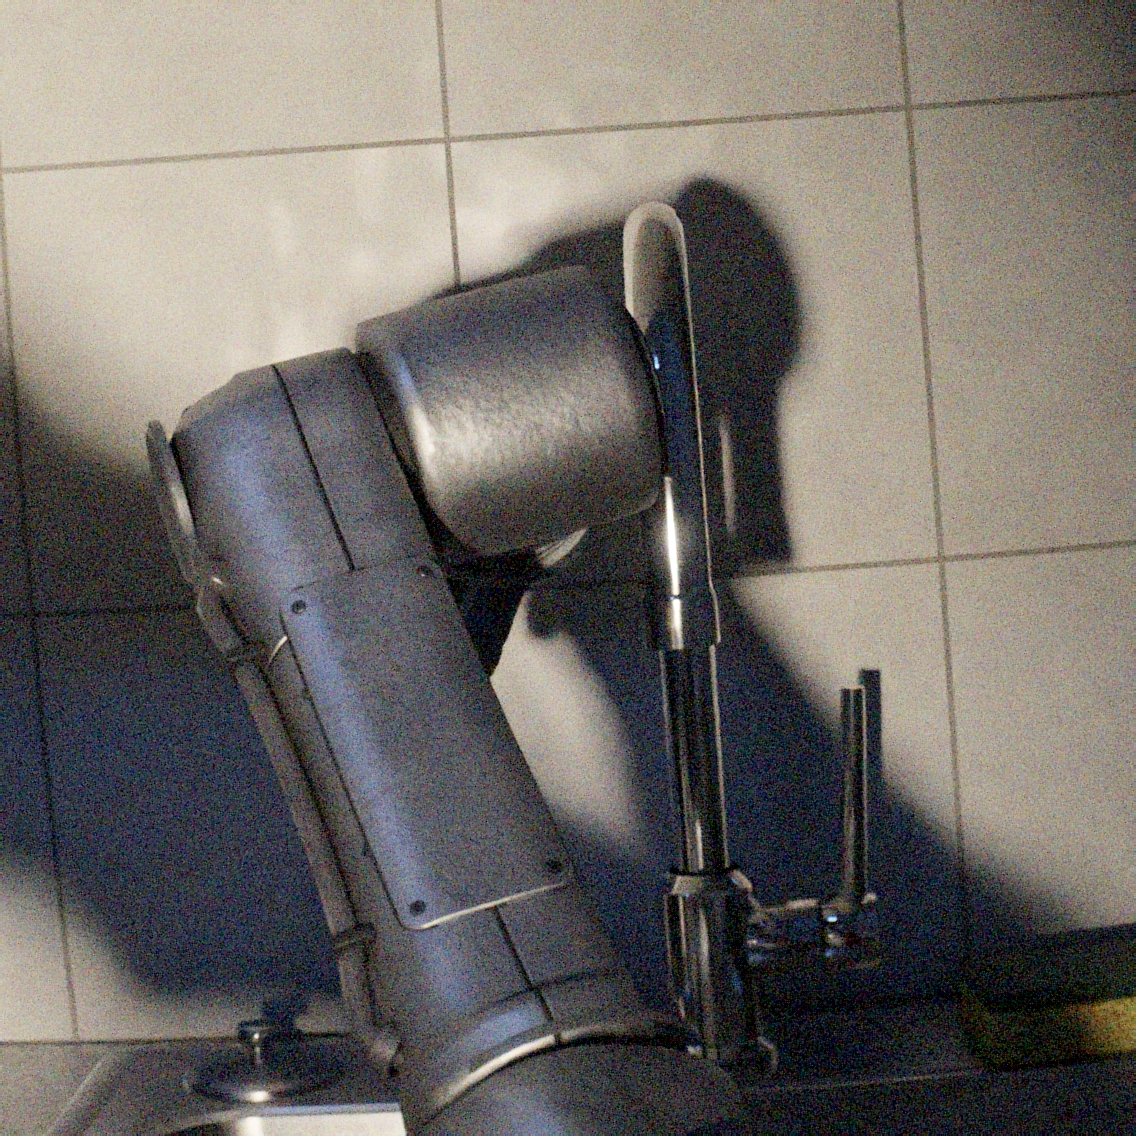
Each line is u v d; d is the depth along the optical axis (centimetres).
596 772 118.5
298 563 71.9
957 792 118.6
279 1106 105.9
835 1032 112.7
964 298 119.8
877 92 120.3
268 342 119.5
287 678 70.0
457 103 120.2
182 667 118.6
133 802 118.2
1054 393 119.6
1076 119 120.4
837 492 119.3
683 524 92.1
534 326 76.9
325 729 68.3
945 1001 117.1
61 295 119.5
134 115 120.0
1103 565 119.2
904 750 118.6
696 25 120.4
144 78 120.1
